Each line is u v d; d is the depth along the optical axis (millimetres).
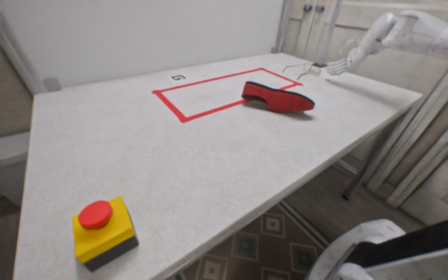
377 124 646
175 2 868
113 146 507
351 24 1133
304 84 908
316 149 529
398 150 1135
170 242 321
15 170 1013
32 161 455
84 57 779
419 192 1137
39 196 382
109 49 813
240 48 1195
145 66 928
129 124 591
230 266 950
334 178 1440
